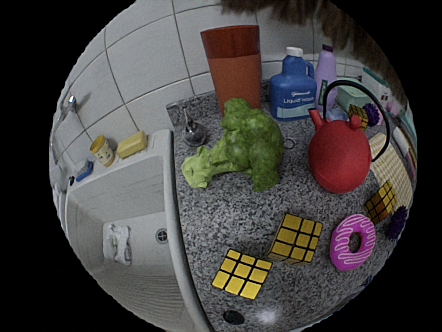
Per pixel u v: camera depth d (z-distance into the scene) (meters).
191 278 0.208
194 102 0.409
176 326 0.114
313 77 0.335
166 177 0.329
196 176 0.268
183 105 0.405
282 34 0.328
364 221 0.171
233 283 0.142
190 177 0.268
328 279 0.153
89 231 0.412
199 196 0.291
